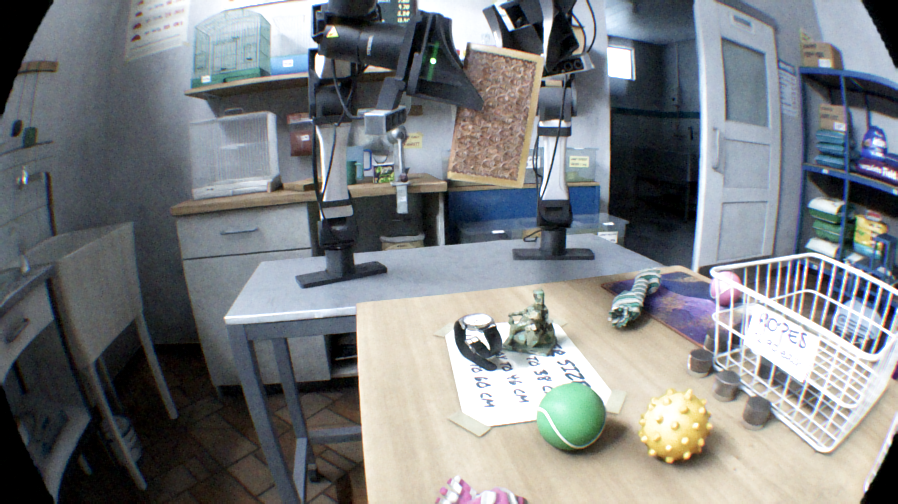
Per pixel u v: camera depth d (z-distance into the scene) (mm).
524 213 1975
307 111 1884
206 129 1792
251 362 736
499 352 508
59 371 1065
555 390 364
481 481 330
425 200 2006
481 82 469
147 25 1537
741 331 480
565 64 608
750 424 338
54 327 797
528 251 1050
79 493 791
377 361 540
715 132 2394
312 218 1673
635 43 5581
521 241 1188
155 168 1765
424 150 2076
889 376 278
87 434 741
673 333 574
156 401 1554
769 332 353
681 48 5214
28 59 622
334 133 727
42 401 733
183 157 1794
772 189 2654
